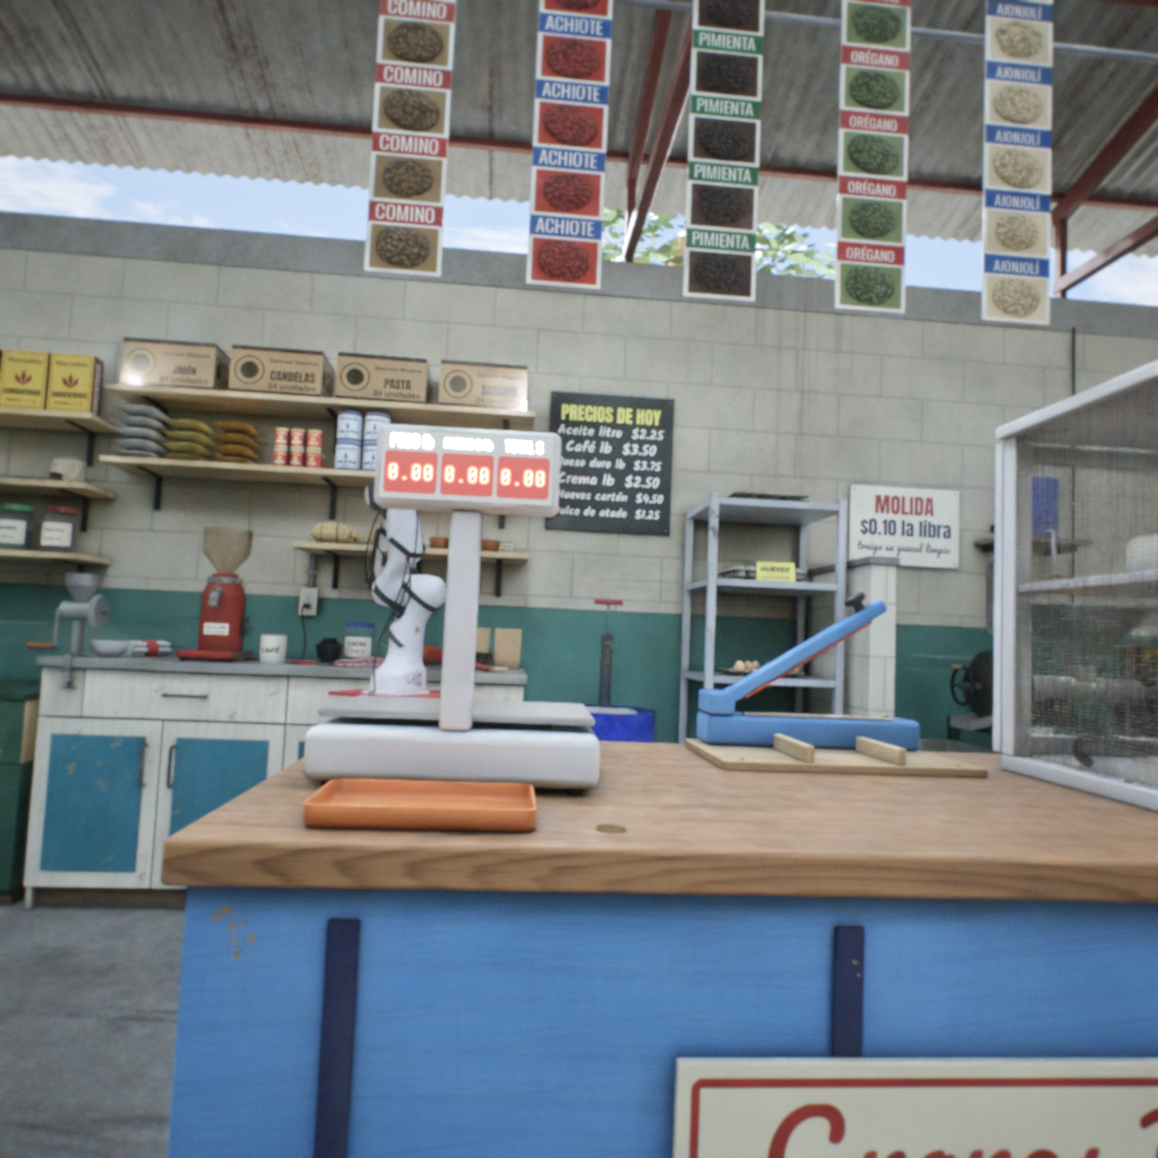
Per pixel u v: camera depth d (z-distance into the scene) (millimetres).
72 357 3339
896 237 806
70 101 3550
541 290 3703
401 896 635
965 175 3883
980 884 661
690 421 3721
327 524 3339
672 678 3639
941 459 3815
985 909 675
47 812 2859
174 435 3298
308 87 3489
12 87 3525
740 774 1033
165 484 3502
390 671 2596
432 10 778
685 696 3599
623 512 3652
